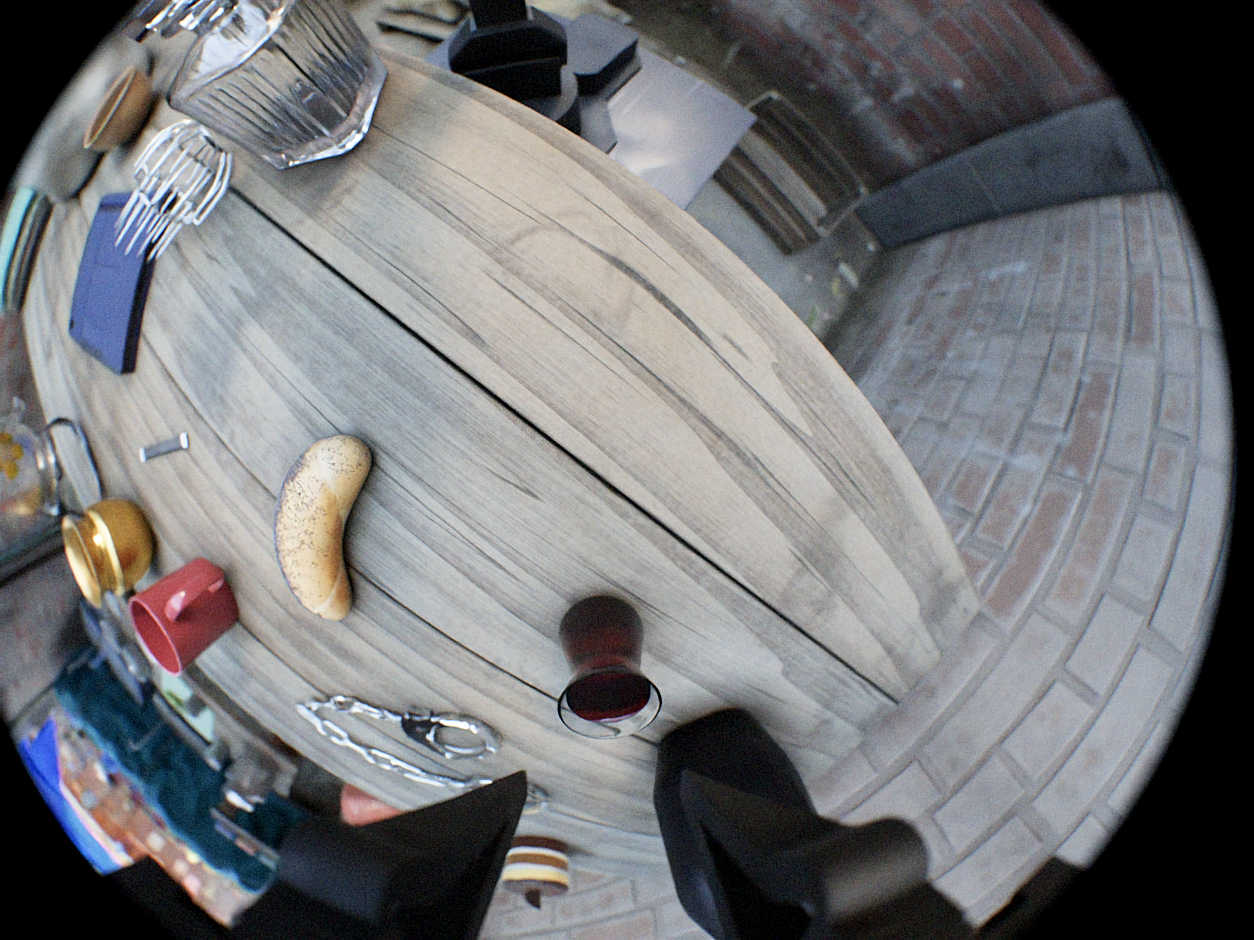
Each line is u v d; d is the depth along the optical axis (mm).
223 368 223
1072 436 288
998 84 255
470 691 291
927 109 521
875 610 297
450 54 197
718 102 352
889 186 896
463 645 285
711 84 991
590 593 273
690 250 227
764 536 271
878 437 260
